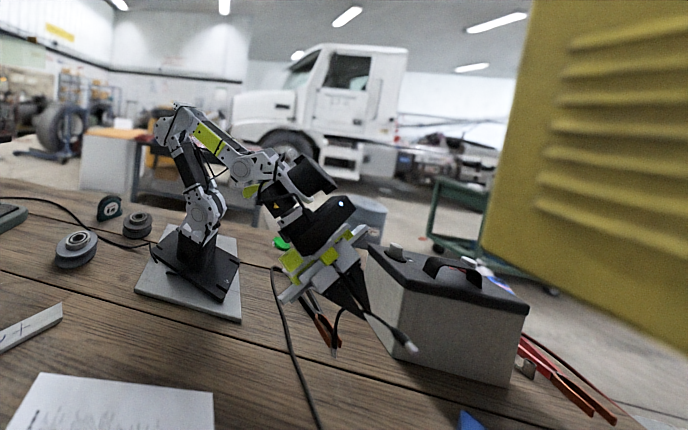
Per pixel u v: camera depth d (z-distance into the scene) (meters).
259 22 8.455
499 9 5.860
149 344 0.309
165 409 0.244
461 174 3.441
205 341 0.321
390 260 0.358
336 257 0.291
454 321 0.311
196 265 0.432
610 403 0.303
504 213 0.170
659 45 0.117
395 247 0.365
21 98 5.092
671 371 1.146
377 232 1.861
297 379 0.288
